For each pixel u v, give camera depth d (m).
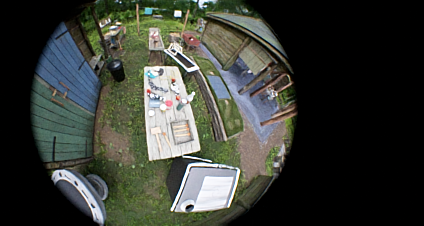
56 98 0.571
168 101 1.048
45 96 0.397
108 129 1.559
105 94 1.903
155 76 1.365
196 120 1.886
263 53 1.200
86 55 1.655
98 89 1.719
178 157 1.397
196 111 2.016
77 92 1.003
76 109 0.975
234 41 2.135
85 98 1.231
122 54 2.717
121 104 1.849
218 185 0.636
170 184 0.994
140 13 5.923
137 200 0.993
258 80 1.696
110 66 1.569
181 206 0.512
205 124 1.894
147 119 1.043
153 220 0.775
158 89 1.246
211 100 1.875
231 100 1.908
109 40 2.059
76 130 0.916
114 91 1.972
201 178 0.684
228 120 1.621
